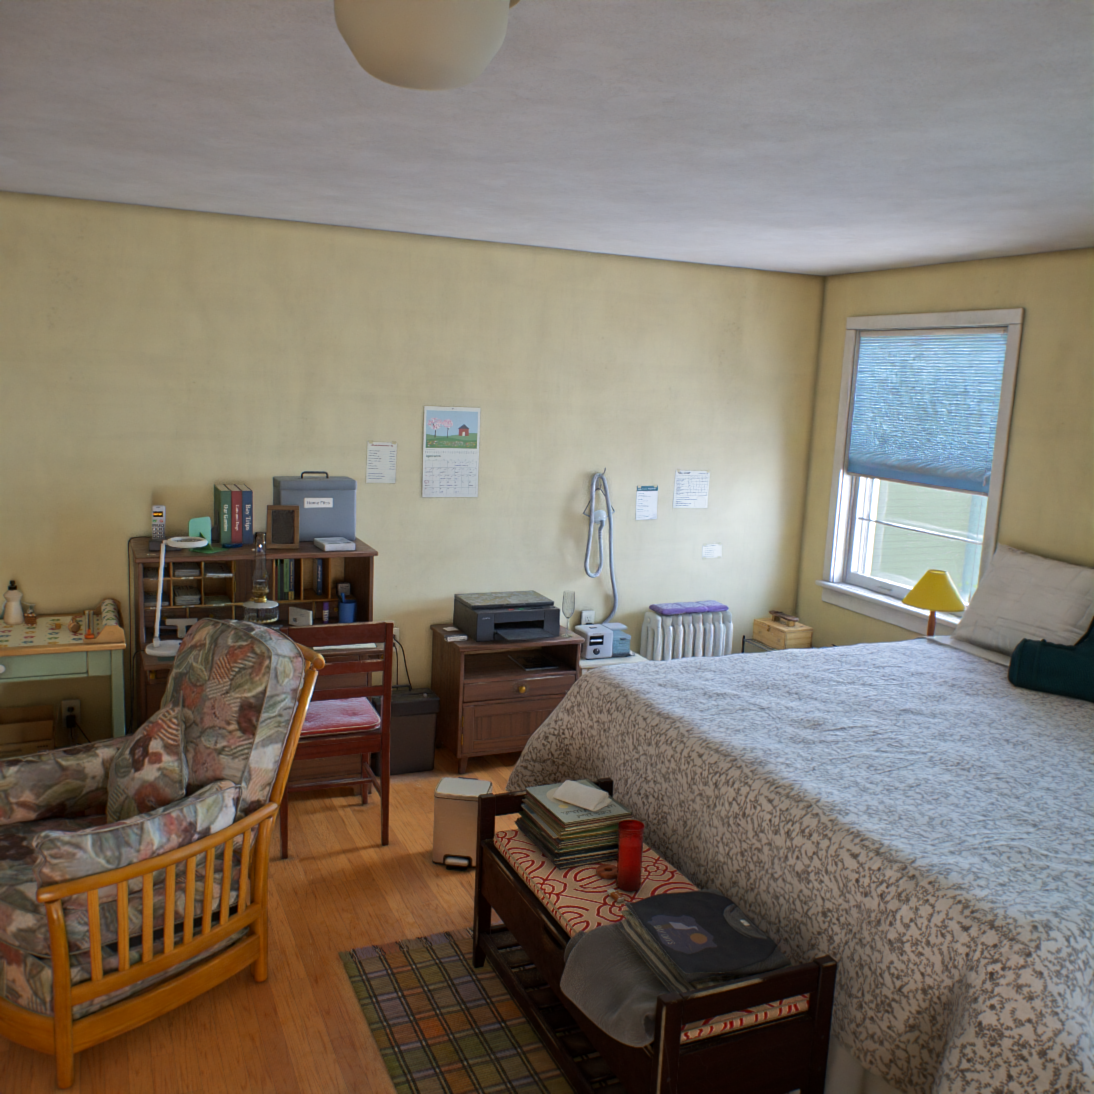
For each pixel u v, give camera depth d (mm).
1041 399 4301
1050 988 1919
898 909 2196
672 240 4424
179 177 3452
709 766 2880
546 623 4752
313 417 4548
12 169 3448
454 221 4165
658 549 5405
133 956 2703
